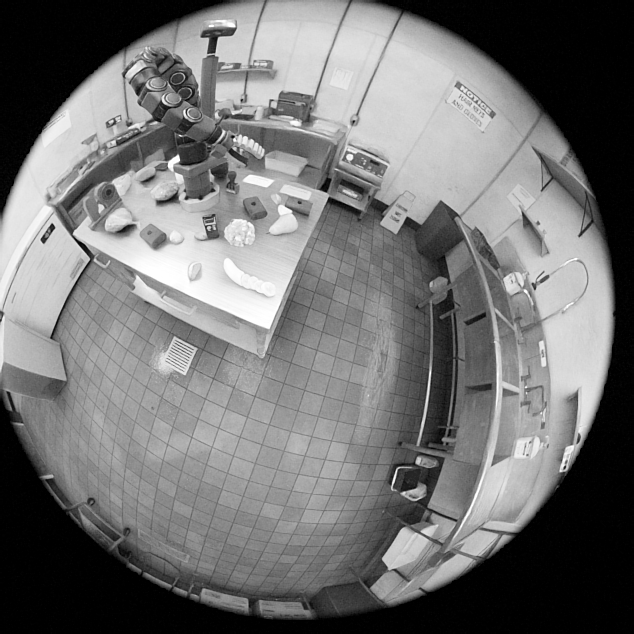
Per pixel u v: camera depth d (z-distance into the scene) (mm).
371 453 1101
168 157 1817
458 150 1154
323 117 1485
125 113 674
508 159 756
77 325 896
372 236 2100
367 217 2265
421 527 513
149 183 596
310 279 1626
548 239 501
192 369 1117
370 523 776
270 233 577
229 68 785
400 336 1589
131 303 1166
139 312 1161
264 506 788
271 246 555
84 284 1055
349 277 1733
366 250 1957
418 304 1745
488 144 815
